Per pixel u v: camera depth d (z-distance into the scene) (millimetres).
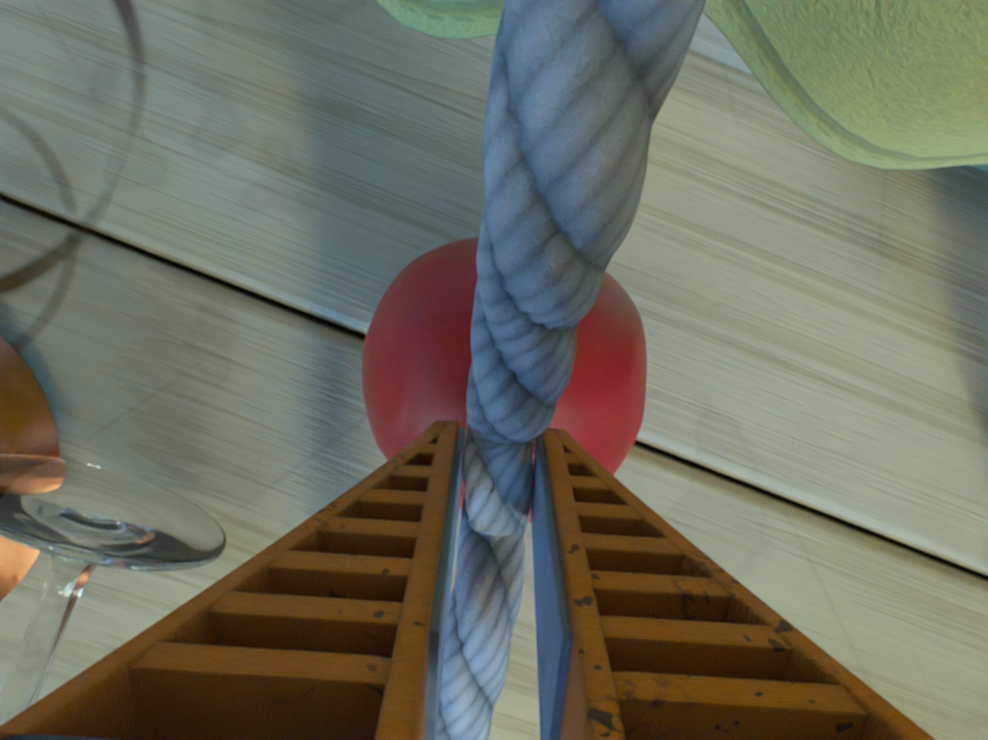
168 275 198
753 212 205
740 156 205
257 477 200
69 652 198
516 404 84
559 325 70
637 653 76
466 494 124
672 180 204
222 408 199
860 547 208
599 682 68
